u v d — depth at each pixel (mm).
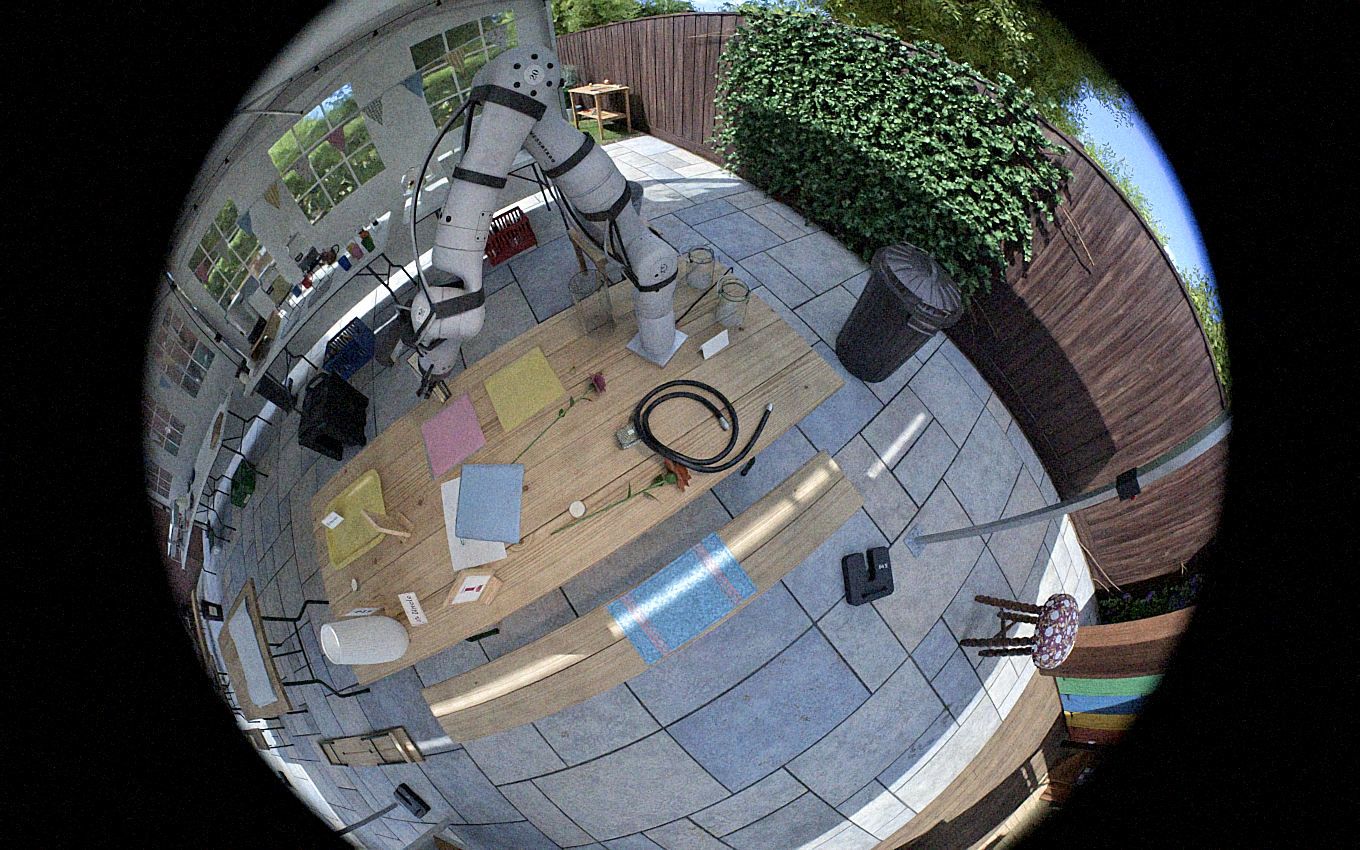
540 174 2292
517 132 233
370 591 532
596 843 566
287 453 1373
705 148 2875
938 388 1723
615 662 760
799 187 2333
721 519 1395
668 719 993
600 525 668
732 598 850
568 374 828
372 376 1701
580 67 3262
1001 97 519
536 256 2157
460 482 685
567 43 2934
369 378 1690
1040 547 1226
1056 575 1106
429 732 777
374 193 1363
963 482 1453
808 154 1870
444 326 322
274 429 1452
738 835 630
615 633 800
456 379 820
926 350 1852
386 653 392
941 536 1126
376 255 1240
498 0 632
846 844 478
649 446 679
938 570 1251
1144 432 544
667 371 836
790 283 2045
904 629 1135
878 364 1540
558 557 633
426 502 662
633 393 807
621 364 843
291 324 1017
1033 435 1522
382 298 2068
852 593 1187
